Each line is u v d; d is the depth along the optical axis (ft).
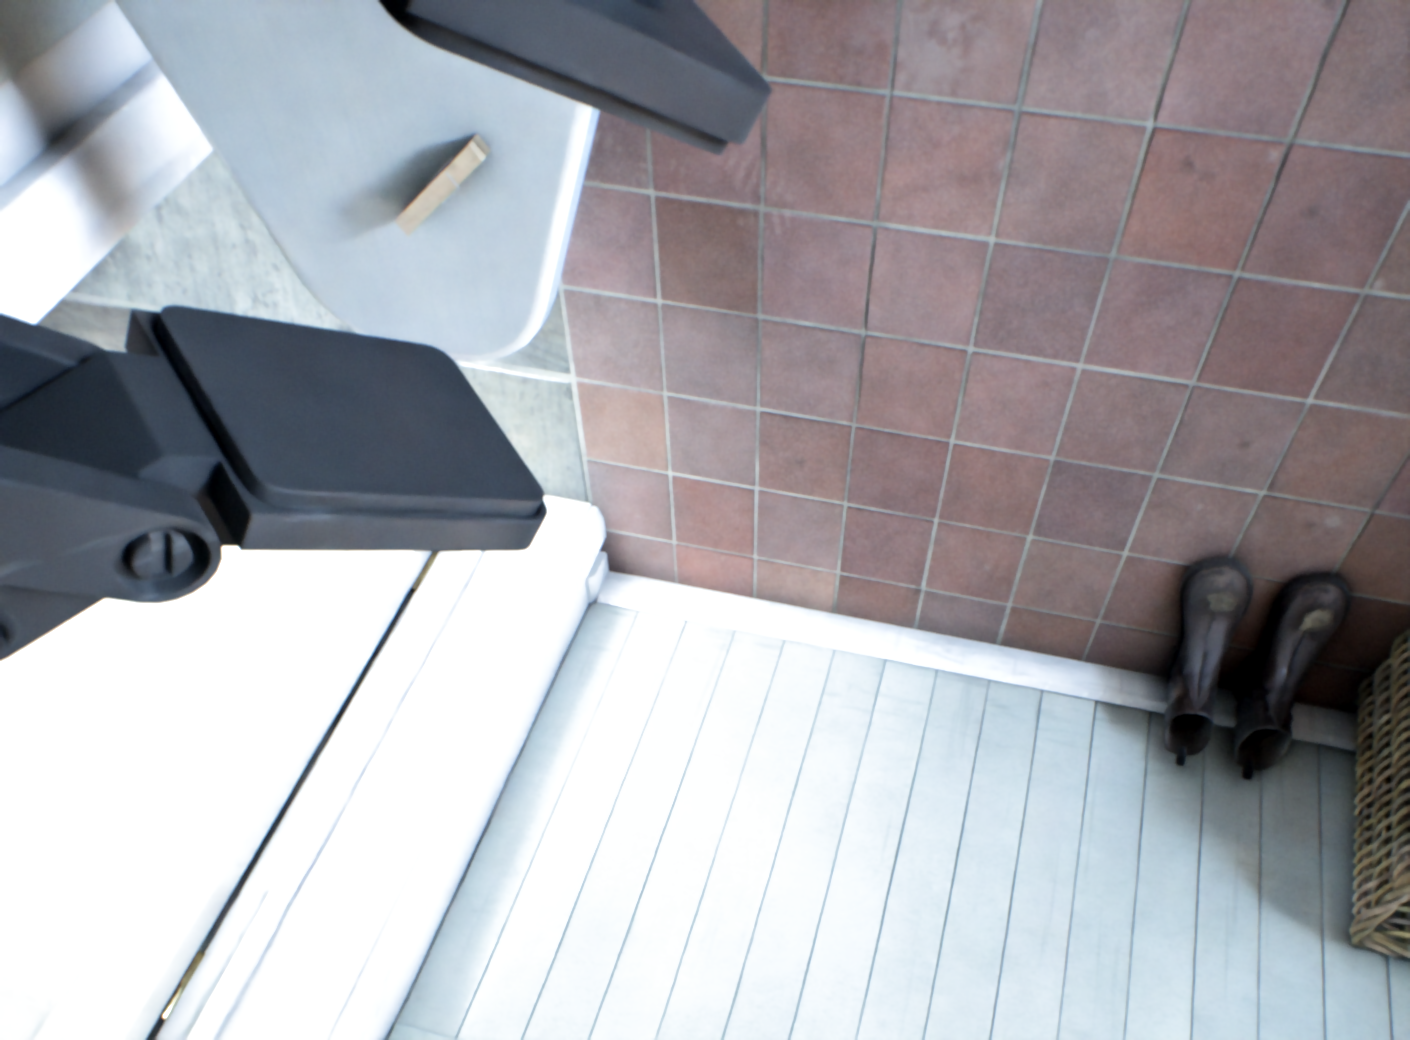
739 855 5.892
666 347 5.538
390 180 2.072
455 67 1.871
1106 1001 5.428
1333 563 5.555
